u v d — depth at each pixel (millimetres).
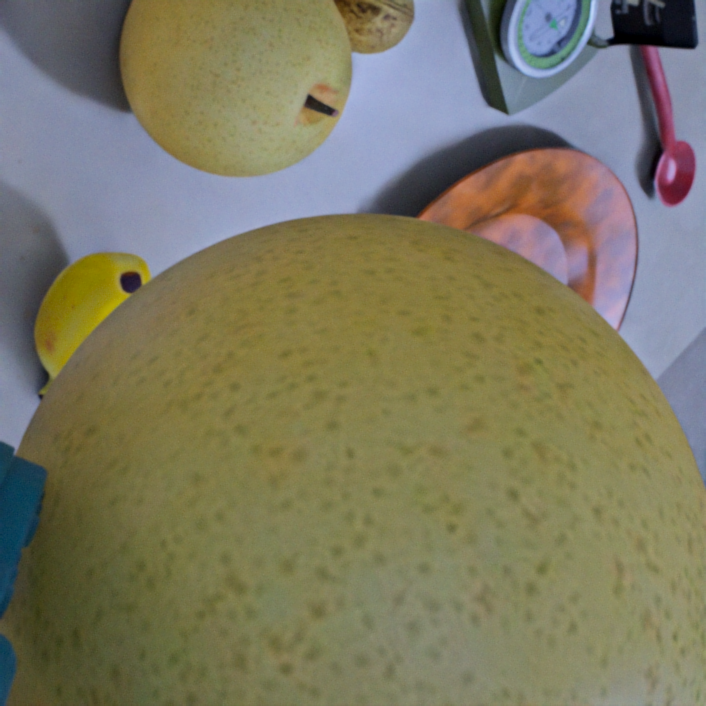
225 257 125
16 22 419
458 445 103
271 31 394
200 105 401
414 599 96
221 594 99
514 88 561
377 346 108
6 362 487
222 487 102
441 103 556
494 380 108
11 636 117
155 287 128
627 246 668
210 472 103
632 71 623
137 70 411
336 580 97
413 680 95
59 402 123
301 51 398
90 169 465
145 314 122
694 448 2464
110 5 436
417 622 96
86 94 448
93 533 108
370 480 100
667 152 669
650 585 106
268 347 110
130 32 414
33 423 128
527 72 547
